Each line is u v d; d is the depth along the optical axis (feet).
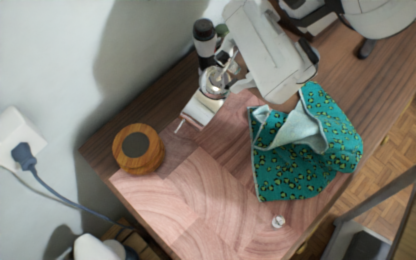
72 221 2.947
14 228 2.293
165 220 1.981
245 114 2.297
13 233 2.319
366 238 3.812
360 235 3.835
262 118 2.182
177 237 1.933
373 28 1.099
